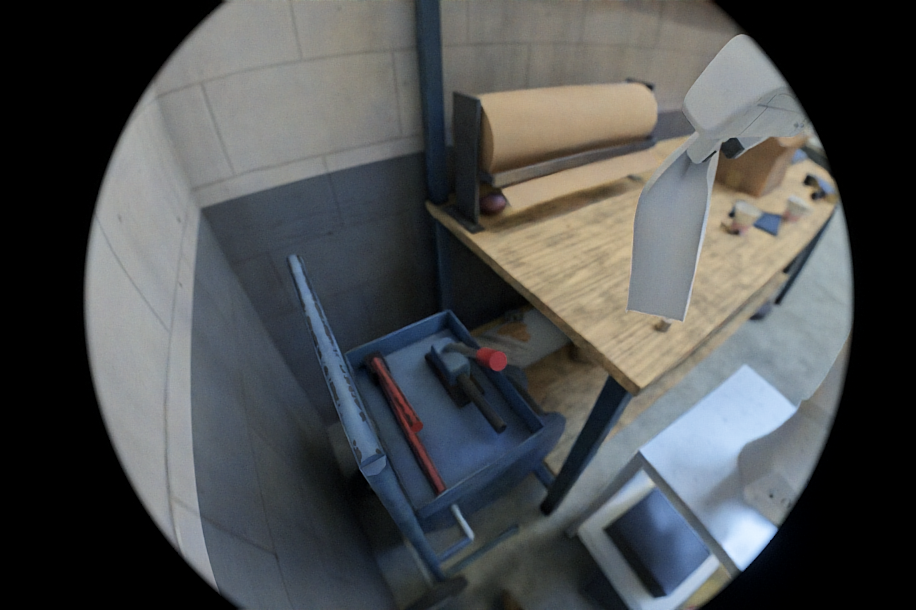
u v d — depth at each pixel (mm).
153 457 221
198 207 665
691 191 328
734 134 238
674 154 340
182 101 545
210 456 322
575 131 803
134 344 260
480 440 566
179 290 416
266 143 681
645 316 622
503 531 990
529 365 1333
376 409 610
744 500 514
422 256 1105
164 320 341
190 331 406
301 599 349
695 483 547
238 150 658
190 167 622
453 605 912
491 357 442
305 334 1032
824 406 401
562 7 840
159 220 418
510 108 710
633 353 557
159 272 369
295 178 759
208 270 590
